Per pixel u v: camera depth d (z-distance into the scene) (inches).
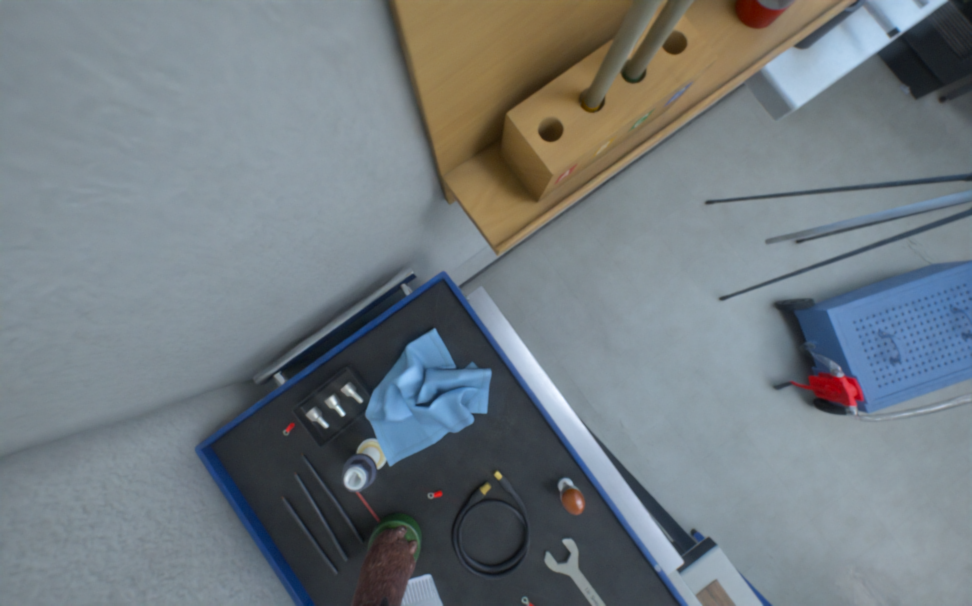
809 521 47.96
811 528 47.90
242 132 4.74
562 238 50.56
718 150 51.32
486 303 14.24
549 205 9.61
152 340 8.13
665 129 9.42
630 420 48.89
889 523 47.91
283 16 3.79
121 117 3.66
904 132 51.41
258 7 3.57
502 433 12.68
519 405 12.74
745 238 50.48
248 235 6.89
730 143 51.38
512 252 50.45
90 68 3.15
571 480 12.57
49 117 3.28
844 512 48.02
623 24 5.61
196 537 11.10
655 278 50.15
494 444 12.66
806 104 51.73
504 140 8.77
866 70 52.03
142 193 4.60
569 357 49.47
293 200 6.82
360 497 12.46
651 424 48.85
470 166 9.69
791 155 51.24
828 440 48.64
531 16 5.99
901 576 47.46
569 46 7.76
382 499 12.55
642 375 49.28
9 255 4.20
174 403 13.35
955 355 42.40
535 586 12.34
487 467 12.61
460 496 12.54
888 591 47.30
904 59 50.16
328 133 5.80
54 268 4.75
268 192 6.15
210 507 12.06
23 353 5.82
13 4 2.56
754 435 48.71
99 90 3.34
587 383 49.23
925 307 42.78
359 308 15.50
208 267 6.99
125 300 6.27
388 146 7.25
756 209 50.74
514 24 5.89
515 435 12.67
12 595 7.37
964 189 50.84
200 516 11.60
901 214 31.19
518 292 50.08
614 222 50.68
